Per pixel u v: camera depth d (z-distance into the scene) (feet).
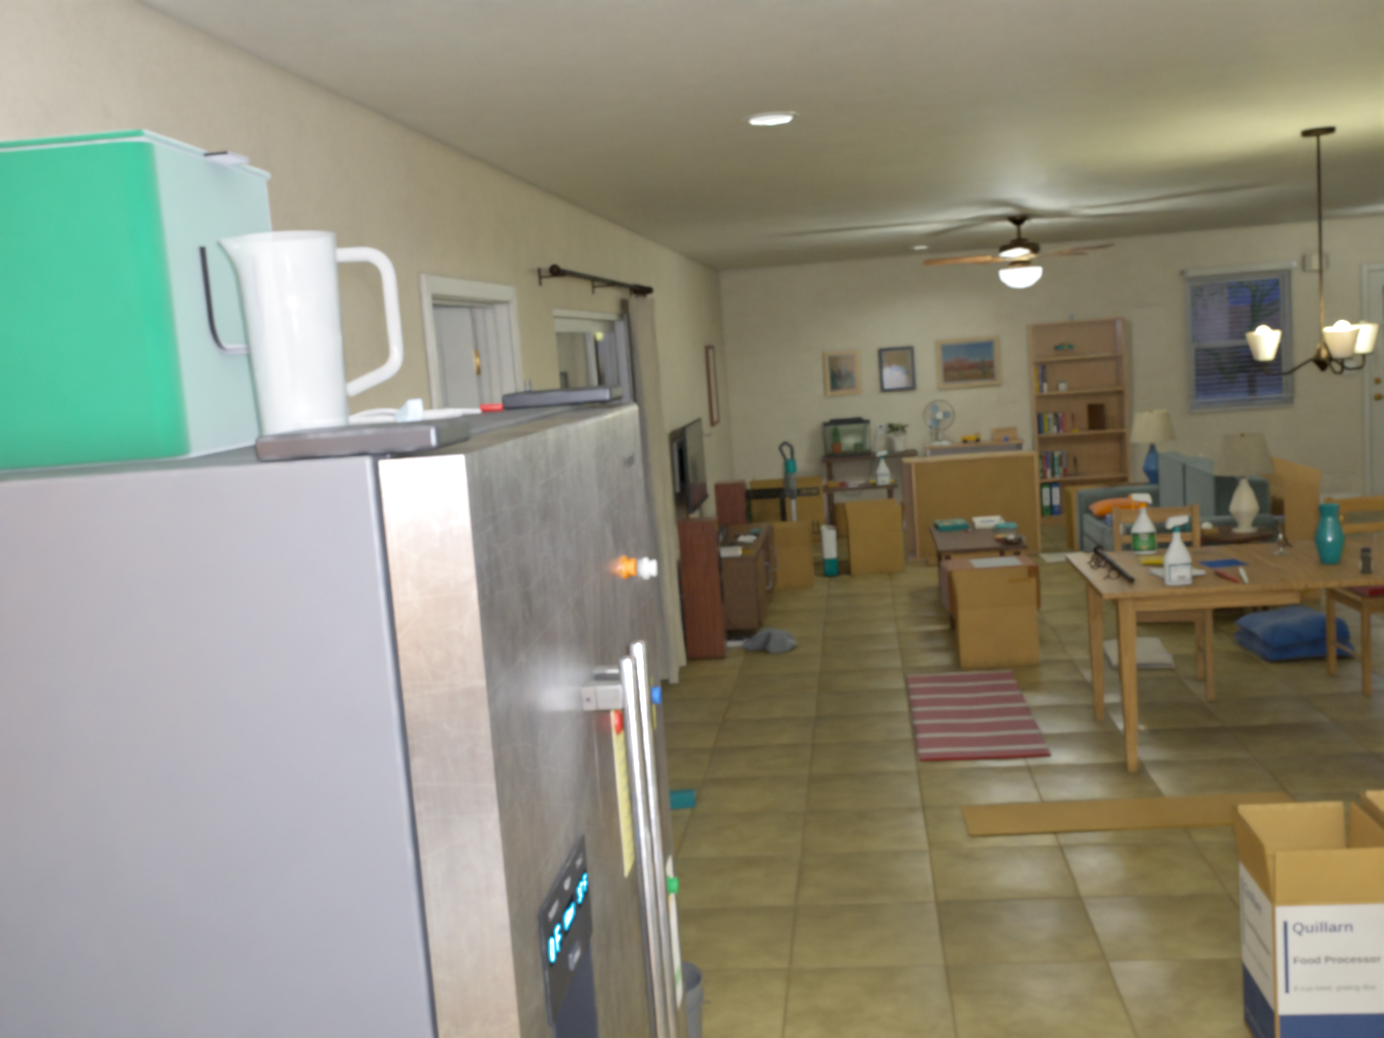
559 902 4.329
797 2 9.146
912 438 41.623
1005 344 40.956
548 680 4.407
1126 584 18.082
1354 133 18.938
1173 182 24.148
